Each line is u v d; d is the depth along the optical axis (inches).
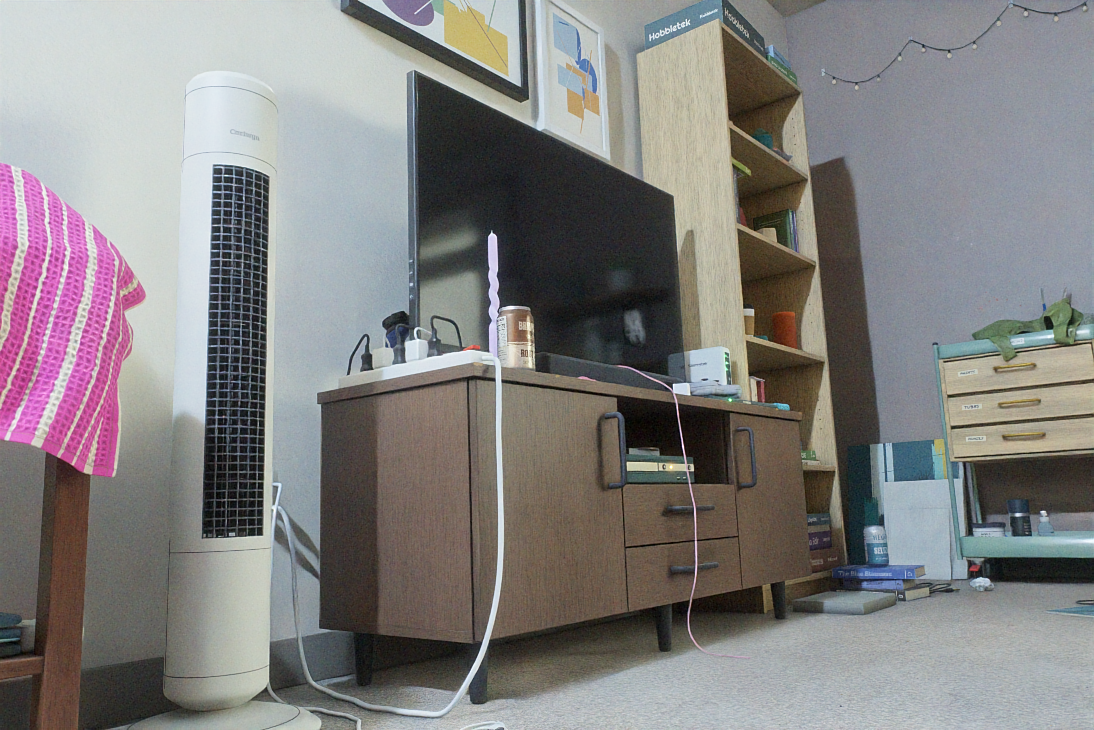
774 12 147.46
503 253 70.55
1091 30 119.63
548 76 91.68
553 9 94.10
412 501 54.12
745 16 137.46
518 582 52.16
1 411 32.17
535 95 90.86
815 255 113.67
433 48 77.97
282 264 63.76
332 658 61.92
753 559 75.86
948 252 128.91
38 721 33.04
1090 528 113.63
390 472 55.79
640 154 106.14
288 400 62.56
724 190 96.87
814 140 144.78
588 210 80.92
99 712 49.48
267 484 47.55
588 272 79.54
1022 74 124.81
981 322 124.92
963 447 109.60
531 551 53.45
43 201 36.41
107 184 54.48
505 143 72.71
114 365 35.62
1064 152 120.23
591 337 78.50
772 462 81.45
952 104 130.77
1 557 47.16
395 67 75.57
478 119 70.42
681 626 81.55
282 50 66.41
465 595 50.27
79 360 34.26
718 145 97.99
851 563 127.83
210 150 48.33
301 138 66.67
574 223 78.88
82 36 54.54
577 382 59.10
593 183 82.20
